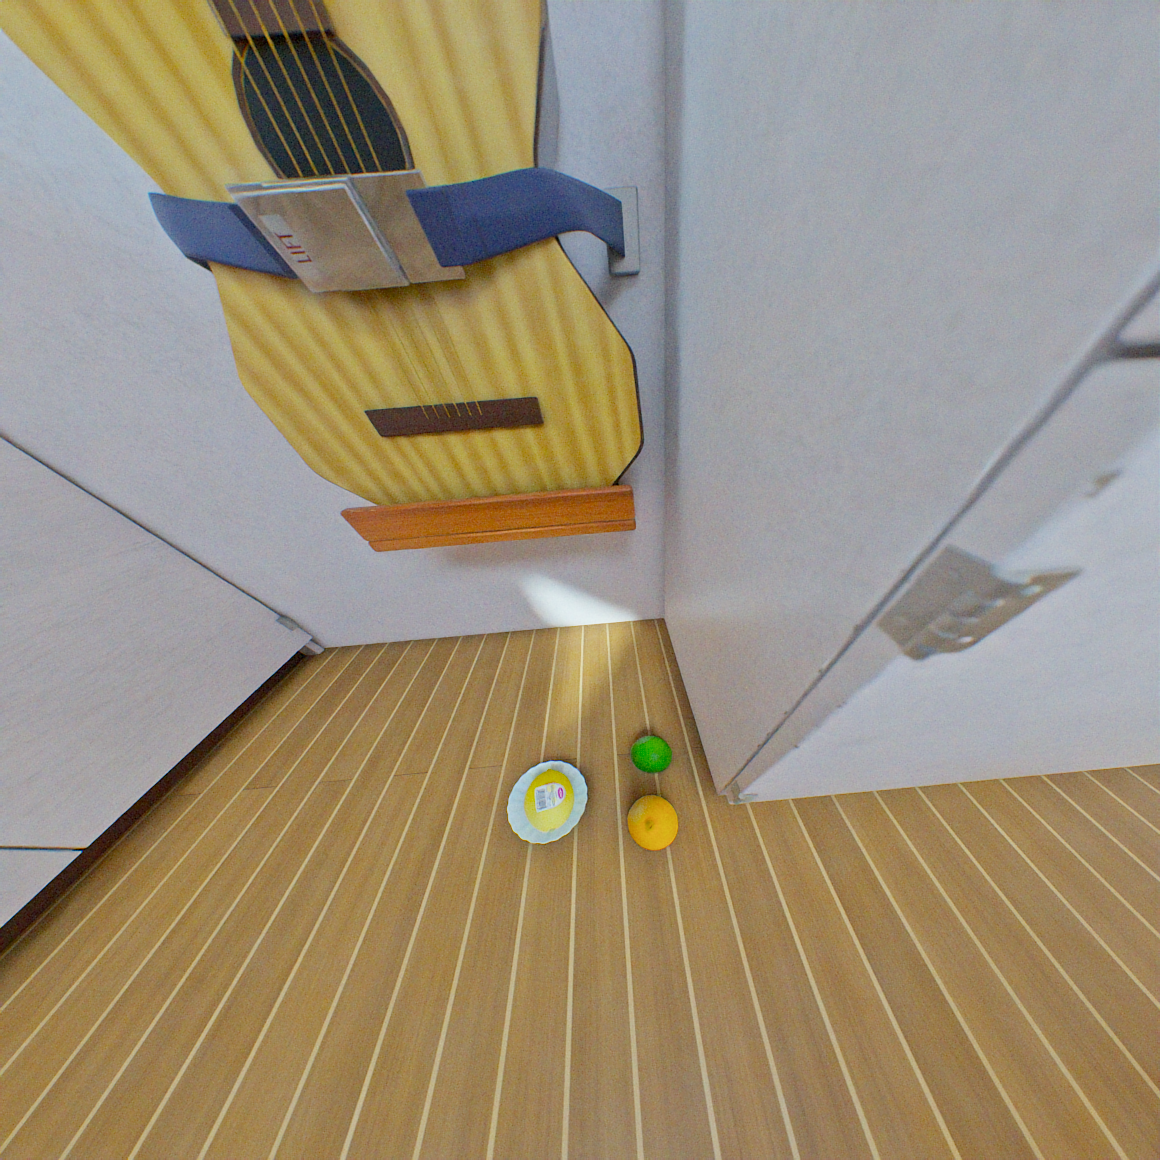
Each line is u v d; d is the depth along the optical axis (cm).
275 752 53.2
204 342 32.7
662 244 29.8
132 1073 28.2
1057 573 7.2
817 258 11.3
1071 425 5.9
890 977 29.8
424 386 28.3
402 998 30.7
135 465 41.2
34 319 30.5
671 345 32.6
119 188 25.4
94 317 30.7
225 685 54.1
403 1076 27.2
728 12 14.4
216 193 19.9
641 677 61.2
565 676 62.7
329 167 19.0
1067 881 34.3
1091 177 5.2
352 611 65.8
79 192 25.4
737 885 35.8
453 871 38.6
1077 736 22.4
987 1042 26.7
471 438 31.9
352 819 44.0
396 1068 27.6
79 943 35.5
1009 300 6.4
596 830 41.1
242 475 43.1
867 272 9.5
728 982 30.2
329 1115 26.0
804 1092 25.4
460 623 71.5
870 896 34.4
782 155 12.3
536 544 55.9
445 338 25.9
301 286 23.1
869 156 8.9
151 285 29.4
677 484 39.5
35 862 35.4
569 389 29.3
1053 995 28.4
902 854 37.1
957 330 7.4
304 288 23.2
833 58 9.5
